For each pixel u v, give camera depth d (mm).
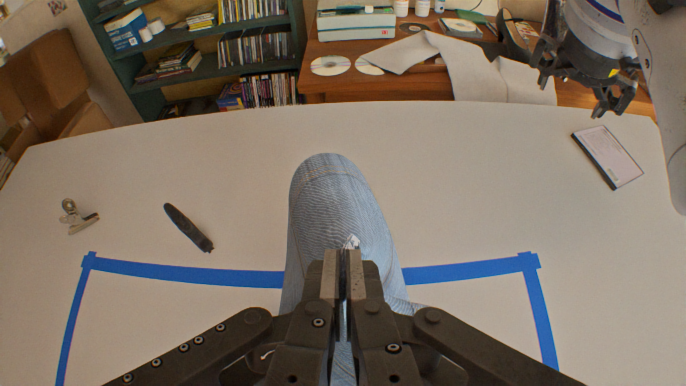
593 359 231
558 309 279
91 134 534
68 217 323
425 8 977
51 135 1145
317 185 170
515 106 513
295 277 190
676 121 76
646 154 427
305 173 183
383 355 60
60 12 840
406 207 383
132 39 921
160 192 414
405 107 512
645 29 86
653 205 351
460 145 450
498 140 455
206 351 62
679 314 228
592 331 253
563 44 246
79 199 411
